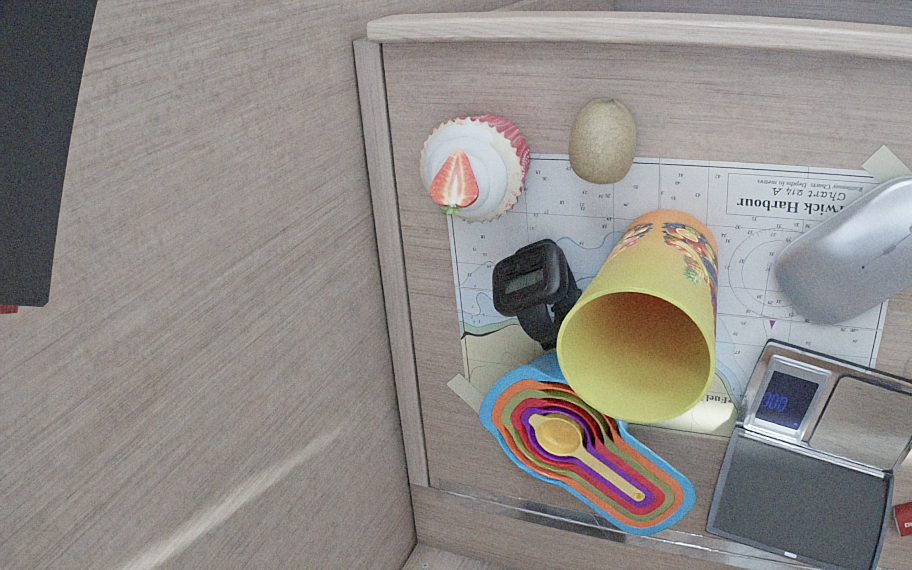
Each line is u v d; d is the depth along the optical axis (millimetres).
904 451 429
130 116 309
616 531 575
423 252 526
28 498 277
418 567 662
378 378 575
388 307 564
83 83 281
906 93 345
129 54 302
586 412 480
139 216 323
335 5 448
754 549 527
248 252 403
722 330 456
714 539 538
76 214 288
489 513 629
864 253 373
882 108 354
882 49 325
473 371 559
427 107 471
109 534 323
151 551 352
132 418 333
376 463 590
